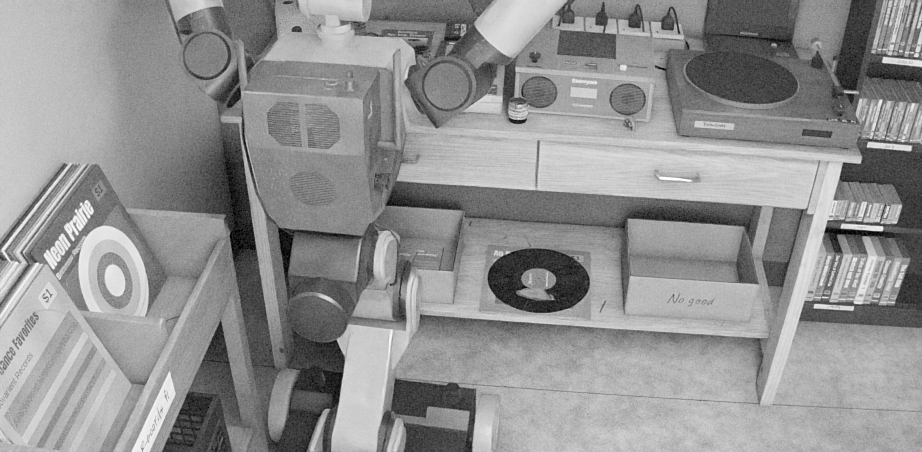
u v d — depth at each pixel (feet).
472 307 8.696
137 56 7.402
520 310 8.644
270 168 5.047
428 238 9.508
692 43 8.357
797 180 7.094
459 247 8.978
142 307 6.450
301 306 5.414
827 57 8.405
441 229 9.425
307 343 9.233
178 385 5.775
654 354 9.142
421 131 7.087
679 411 8.521
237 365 7.205
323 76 4.909
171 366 5.640
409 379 8.848
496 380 8.847
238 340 7.041
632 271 9.115
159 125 7.986
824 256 9.002
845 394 8.669
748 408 8.542
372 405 6.917
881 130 8.129
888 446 8.119
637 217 9.698
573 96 7.077
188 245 6.632
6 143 5.555
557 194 9.636
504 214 9.852
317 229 5.372
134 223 6.566
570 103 7.118
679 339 9.318
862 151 8.914
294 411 7.744
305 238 5.546
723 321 8.550
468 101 4.960
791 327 7.964
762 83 7.079
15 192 5.710
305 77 4.902
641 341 9.294
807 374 8.898
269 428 7.821
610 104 7.074
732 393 8.702
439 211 9.298
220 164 9.669
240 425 8.335
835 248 9.037
